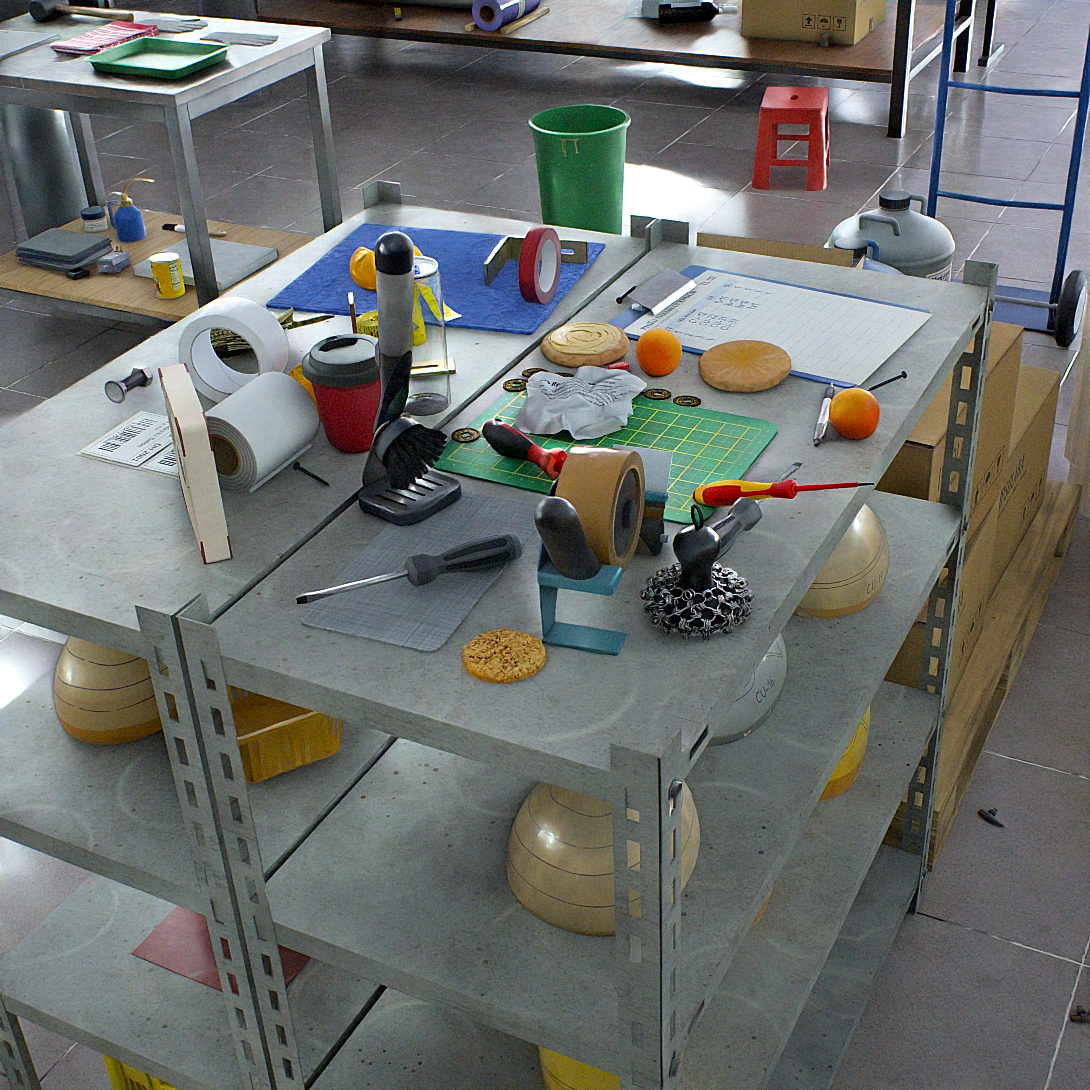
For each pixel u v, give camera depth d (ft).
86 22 13.759
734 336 5.771
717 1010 5.658
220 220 16.897
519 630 4.235
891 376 5.452
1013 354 7.941
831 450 5.016
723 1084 5.380
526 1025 4.397
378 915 4.744
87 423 5.423
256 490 4.963
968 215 16.006
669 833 3.788
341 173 18.073
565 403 5.182
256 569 4.560
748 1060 5.462
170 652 4.285
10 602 4.542
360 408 5.016
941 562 6.352
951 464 6.551
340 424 5.054
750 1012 5.643
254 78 12.523
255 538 4.710
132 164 18.718
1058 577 10.280
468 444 5.144
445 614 4.302
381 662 4.137
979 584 8.585
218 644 4.174
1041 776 8.615
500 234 6.773
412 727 3.976
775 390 5.400
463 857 4.944
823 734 5.383
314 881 4.882
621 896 3.912
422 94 20.729
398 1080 5.457
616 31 19.978
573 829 4.554
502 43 20.050
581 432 5.150
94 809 5.221
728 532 4.476
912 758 6.799
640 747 3.789
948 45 12.683
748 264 6.389
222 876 4.733
